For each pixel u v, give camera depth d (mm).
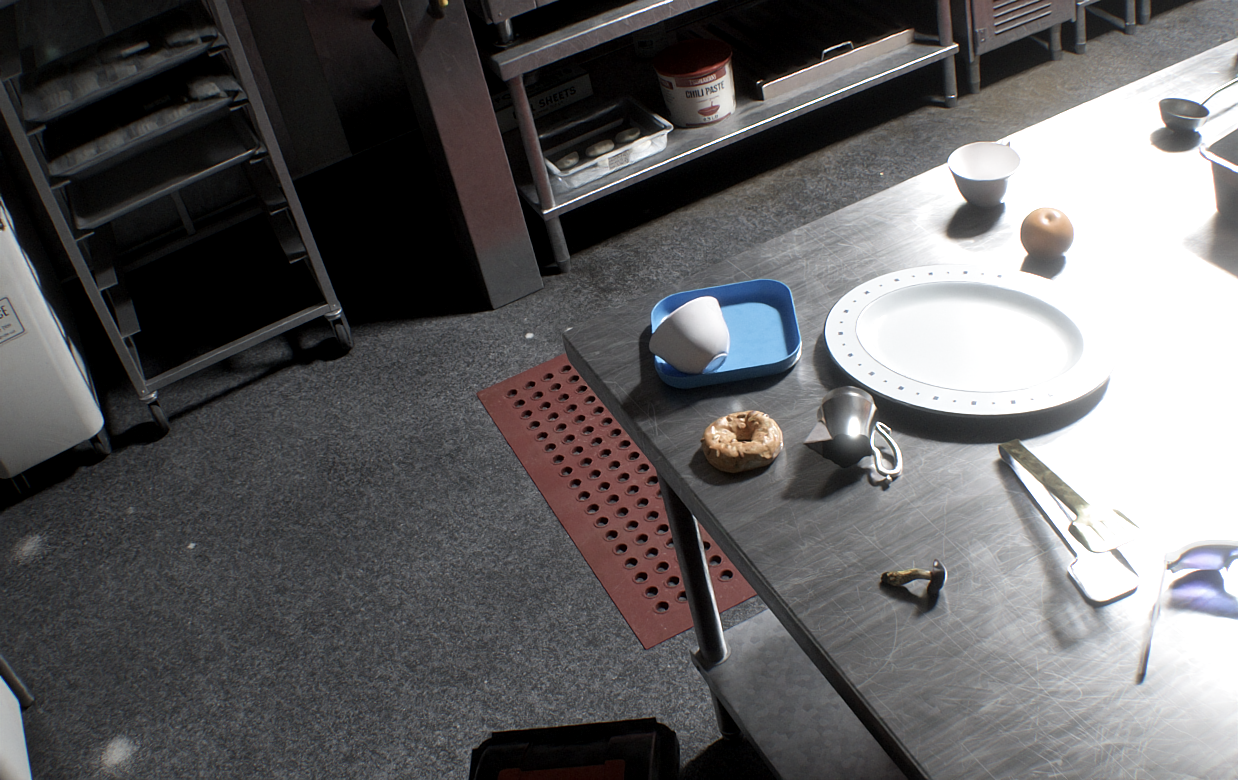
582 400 2986
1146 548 1278
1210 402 1411
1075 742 1128
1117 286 1597
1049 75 3721
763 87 3472
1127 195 1738
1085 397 1461
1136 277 1603
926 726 1179
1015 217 1748
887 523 1381
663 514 2666
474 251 3238
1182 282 1577
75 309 3677
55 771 2440
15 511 3108
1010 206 1770
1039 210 1637
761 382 1593
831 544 1375
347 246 3731
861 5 3745
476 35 3145
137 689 2577
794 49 3607
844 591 1323
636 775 1631
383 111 3794
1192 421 1396
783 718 1959
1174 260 1613
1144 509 1317
